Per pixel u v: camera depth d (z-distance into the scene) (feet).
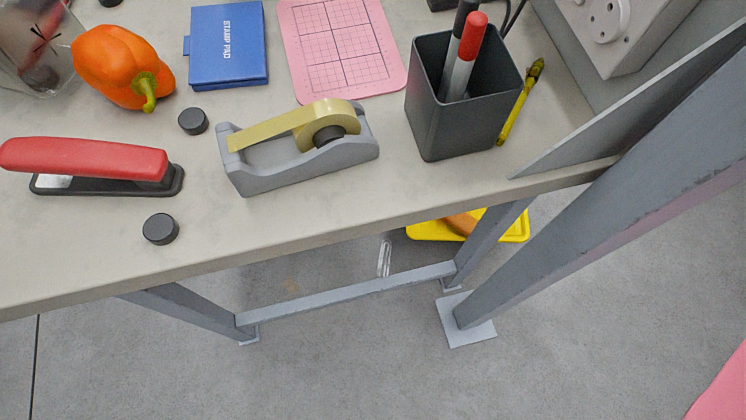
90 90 1.527
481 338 3.674
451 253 4.022
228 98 1.519
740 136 0.900
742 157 0.911
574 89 1.550
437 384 3.541
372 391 3.513
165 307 2.145
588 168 1.412
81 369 3.568
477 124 1.253
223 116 1.486
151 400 3.473
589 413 3.462
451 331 3.696
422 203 1.352
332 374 3.565
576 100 1.529
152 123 1.471
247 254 1.308
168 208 1.336
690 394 3.531
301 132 1.237
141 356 3.613
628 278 3.937
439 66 1.364
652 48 1.160
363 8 1.700
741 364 3.620
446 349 3.658
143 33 1.645
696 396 3.526
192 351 3.633
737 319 3.792
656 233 4.128
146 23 1.667
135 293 1.842
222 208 1.338
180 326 3.719
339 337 3.691
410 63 1.278
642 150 1.171
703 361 3.641
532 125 1.482
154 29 1.655
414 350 3.652
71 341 3.660
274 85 1.546
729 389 3.538
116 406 3.453
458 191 1.371
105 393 3.492
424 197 1.361
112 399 3.474
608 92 1.405
